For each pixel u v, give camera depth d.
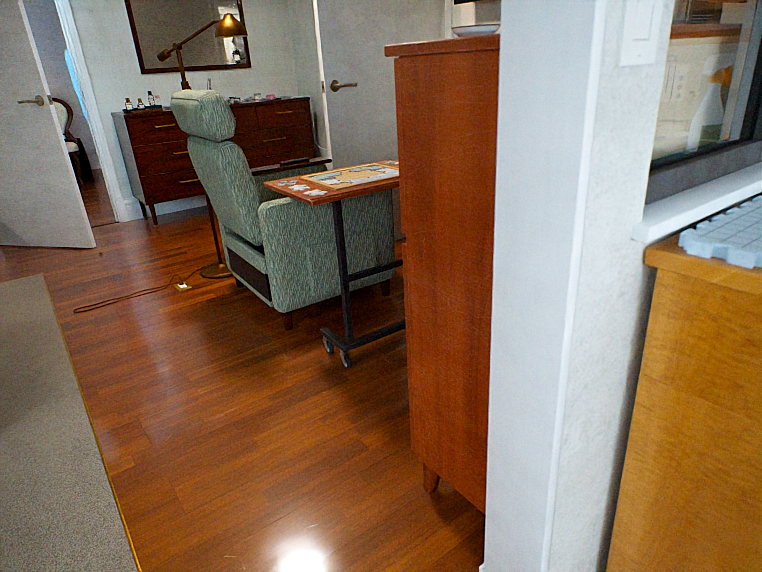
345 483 1.469
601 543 0.939
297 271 2.240
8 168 3.492
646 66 0.571
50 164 3.399
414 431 1.359
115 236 3.867
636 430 0.791
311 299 2.328
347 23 2.733
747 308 0.614
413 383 1.290
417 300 1.171
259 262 2.286
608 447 0.826
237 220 2.201
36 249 3.677
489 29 0.901
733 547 0.717
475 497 1.209
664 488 0.780
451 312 1.082
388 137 3.118
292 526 1.342
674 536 0.790
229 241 2.599
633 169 0.620
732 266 0.617
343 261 1.851
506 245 0.671
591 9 0.494
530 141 0.594
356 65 2.839
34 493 1.499
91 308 2.682
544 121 0.572
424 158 1.012
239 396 1.888
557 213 0.592
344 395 1.858
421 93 0.966
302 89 4.751
